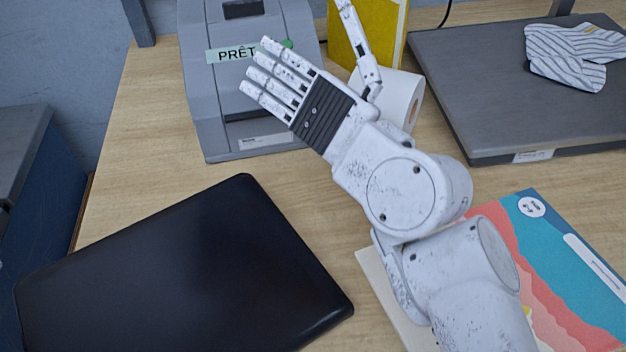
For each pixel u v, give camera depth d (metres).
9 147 0.896
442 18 0.955
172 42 0.945
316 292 0.505
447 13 0.902
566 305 0.503
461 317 0.361
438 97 0.695
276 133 0.665
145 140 0.739
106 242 0.569
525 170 0.653
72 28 0.937
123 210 0.640
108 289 0.520
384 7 0.679
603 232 0.575
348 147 0.422
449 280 0.377
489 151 0.602
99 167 0.702
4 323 0.771
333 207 0.625
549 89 0.679
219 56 0.616
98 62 1.003
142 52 0.924
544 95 0.670
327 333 0.503
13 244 0.823
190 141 0.732
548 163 0.660
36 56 0.974
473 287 0.365
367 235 0.590
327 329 0.487
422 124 0.732
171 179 0.677
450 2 0.884
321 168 0.676
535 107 0.652
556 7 0.829
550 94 0.670
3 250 0.792
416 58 0.820
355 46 0.462
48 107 0.992
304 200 0.636
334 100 0.469
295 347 0.471
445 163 0.402
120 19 0.935
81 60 0.994
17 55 0.967
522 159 0.646
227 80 0.608
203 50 0.619
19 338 0.807
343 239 0.588
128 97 0.822
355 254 0.563
